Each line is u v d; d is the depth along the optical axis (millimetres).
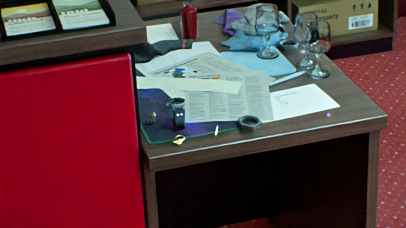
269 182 3259
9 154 2199
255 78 2616
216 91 2550
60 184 2267
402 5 5032
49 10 2224
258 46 2768
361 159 2540
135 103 2267
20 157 2210
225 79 2619
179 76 2650
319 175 2870
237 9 3100
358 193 2598
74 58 2178
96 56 2191
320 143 2818
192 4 4261
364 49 4627
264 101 2501
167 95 2551
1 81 2122
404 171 3660
